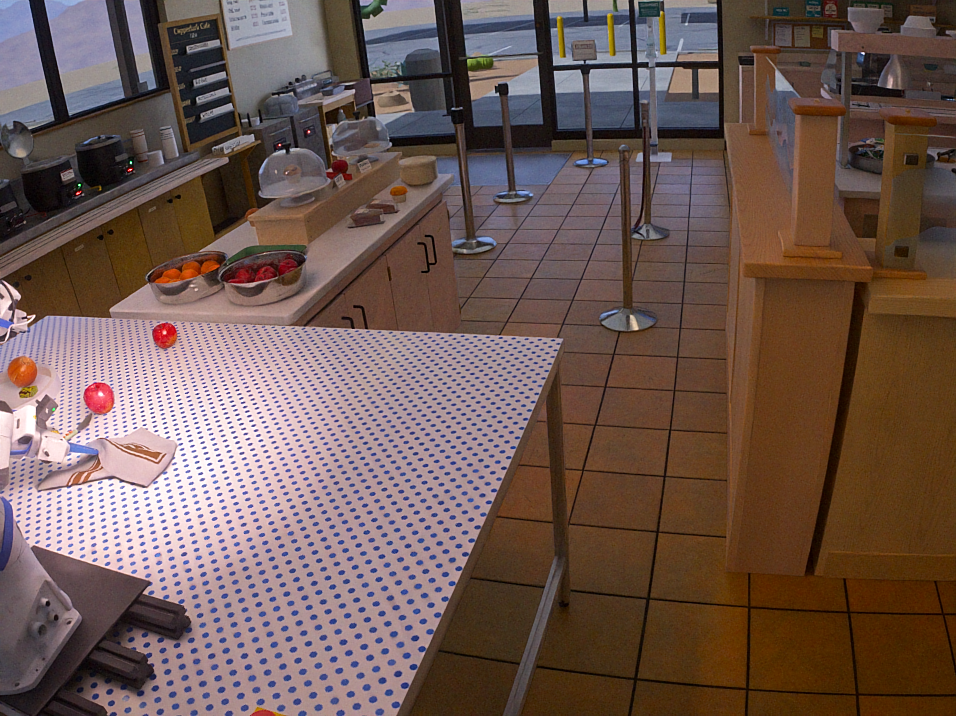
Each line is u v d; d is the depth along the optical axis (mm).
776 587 2089
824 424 1858
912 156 1547
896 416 1788
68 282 3877
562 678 1906
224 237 2856
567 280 4406
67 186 3872
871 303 1636
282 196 2595
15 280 3502
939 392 1719
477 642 2056
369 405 1579
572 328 3823
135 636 1018
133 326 2132
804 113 1539
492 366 1679
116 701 903
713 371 3281
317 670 949
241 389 1702
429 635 993
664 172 6450
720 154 6915
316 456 1423
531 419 1490
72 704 855
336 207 2823
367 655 969
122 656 936
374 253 2727
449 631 2104
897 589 1983
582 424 3023
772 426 1907
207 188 5914
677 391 3164
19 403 1729
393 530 1205
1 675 862
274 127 5817
